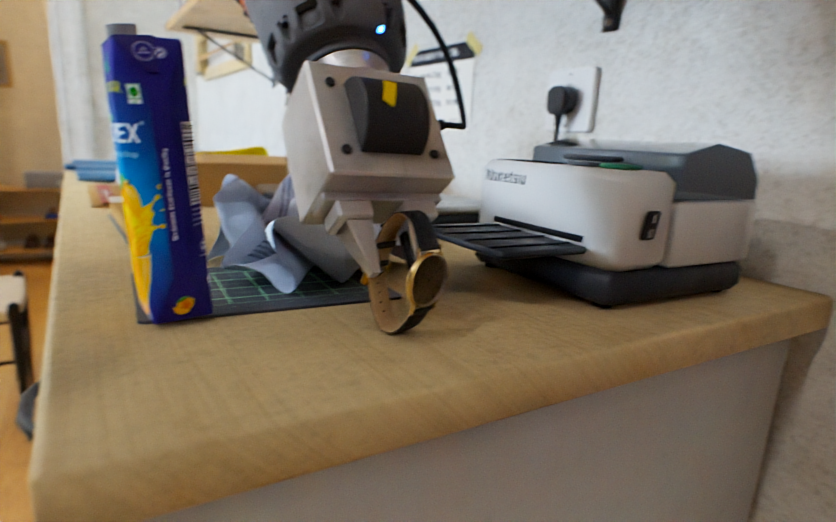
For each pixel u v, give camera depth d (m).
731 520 0.539
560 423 0.360
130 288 0.403
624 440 0.405
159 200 0.306
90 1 2.543
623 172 0.391
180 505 0.214
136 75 0.287
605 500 0.411
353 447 0.251
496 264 0.518
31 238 3.852
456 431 0.286
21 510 1.434
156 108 0.295
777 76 0.522
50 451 0.199
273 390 0.256
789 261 0.528
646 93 0.642
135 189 0.307
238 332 0.327
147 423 0.222
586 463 0.386
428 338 0.334
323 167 0.307
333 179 0.305
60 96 2.570
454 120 0.964
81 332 0.314
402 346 0.319
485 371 0.290
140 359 0.282
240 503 0.250
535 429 0.348
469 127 0.929
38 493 0.187
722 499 0.517
